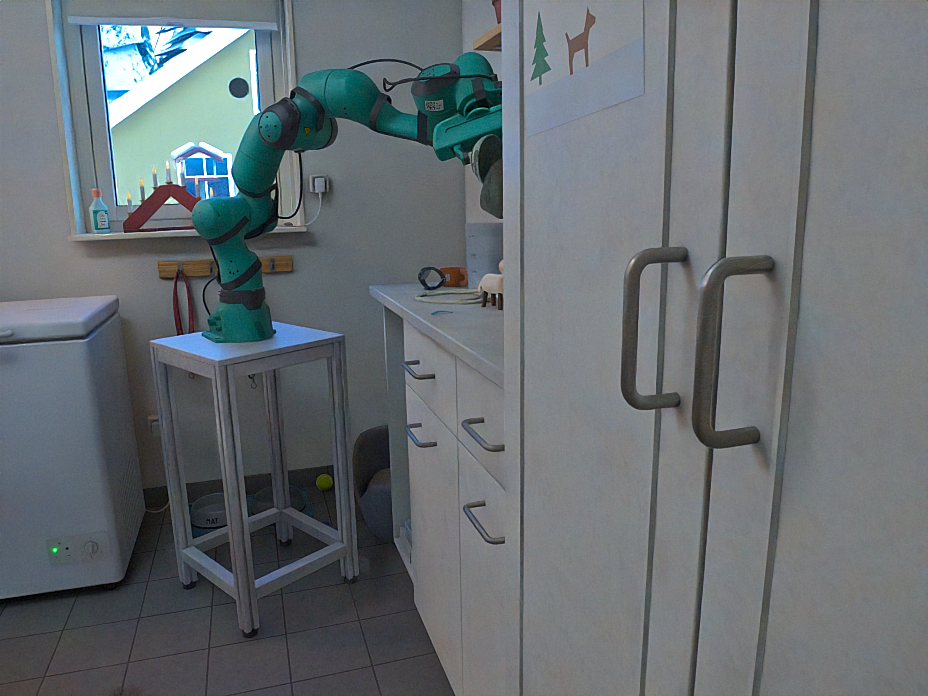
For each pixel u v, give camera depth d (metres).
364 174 2.556
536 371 0.660
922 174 0.264
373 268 2.637
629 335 0.416
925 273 0.266
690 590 0.441
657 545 0.476
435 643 1.559
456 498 1.278
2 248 2.236
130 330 2.412
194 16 2.314
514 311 0.703
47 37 2.155
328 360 1.880
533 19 0.598
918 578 0.279
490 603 1.127
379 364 2.721
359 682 1.593
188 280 2.440
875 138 0.283
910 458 0.279
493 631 1.123
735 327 0.380
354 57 2.461
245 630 1.751
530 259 0.652
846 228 0.302
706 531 0.426
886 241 0.282
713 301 0.341
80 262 2.319
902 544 0.286
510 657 0.805
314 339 1.815
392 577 2.050
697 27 0.388
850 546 0.313
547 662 0.692
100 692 1.558
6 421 1.793
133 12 2.255
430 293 1.680
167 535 2.331
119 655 1.693
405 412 2.010
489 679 1.168
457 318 1.352
